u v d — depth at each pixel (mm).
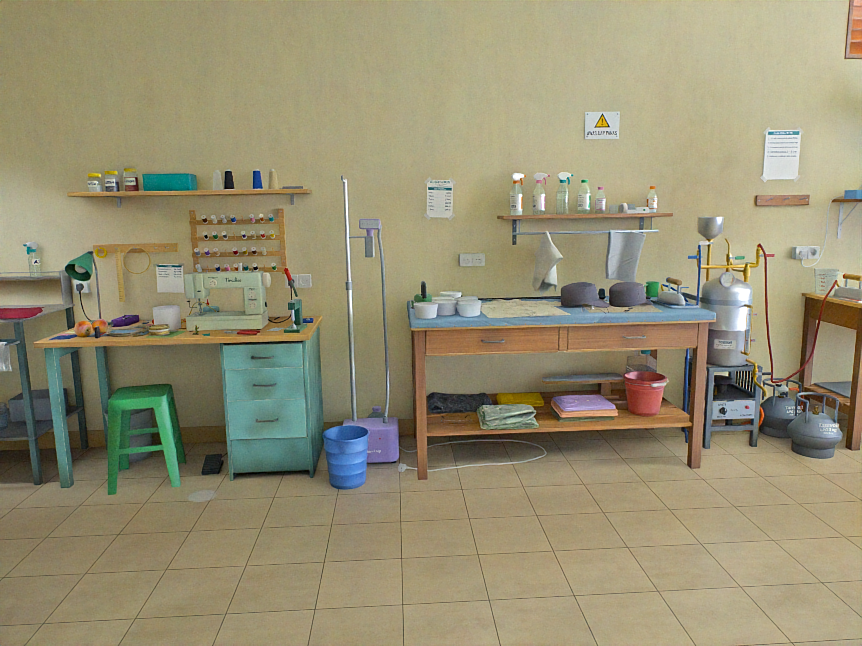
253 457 3260
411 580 2365
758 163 3751
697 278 3844
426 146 3619
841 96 3716
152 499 3073
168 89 3486
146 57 3452
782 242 3839
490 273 3762
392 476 3290
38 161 3506
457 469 3365
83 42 3421
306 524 2801
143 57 3451
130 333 3197
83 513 2940
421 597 2260
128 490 3177
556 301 3577
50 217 3559
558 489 3106
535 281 3650
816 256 3827
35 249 3532
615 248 3621
